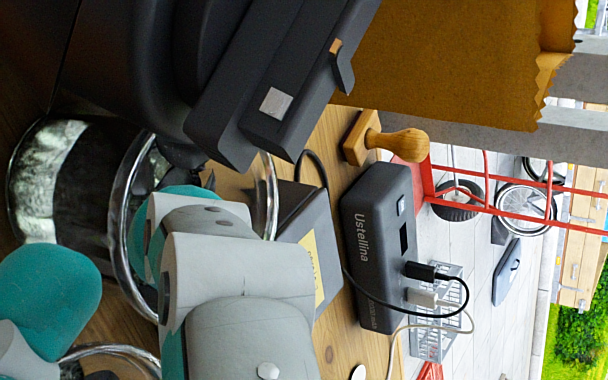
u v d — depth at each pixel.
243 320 0.061
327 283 0.422
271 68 0.189
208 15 0.170
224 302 0.062
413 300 0.600
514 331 5.738
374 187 0.513
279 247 0.071
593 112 0.580
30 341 0.105
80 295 0.112
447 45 0.257
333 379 0.586
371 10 0.201
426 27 0.254
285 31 0.188
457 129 0.612
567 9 0.294
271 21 0.184
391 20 0.257
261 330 0.061
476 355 4.500
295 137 0.192
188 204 0.090
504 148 0.605
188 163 0.275
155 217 0.086
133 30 0.164
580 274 3.913
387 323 0.582
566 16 0.297
